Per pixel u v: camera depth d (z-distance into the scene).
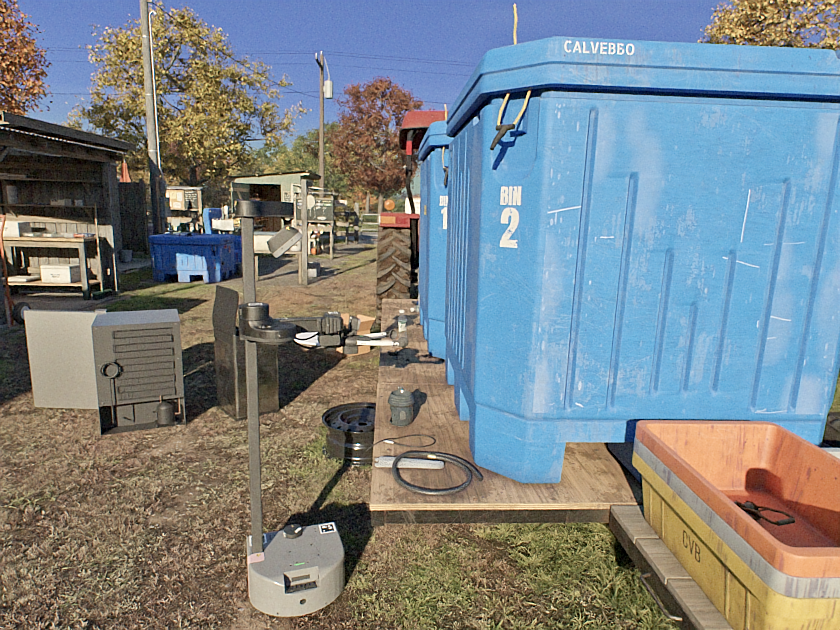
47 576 2.041
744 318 1.555
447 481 1.663
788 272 1.534
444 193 2.809
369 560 2.179
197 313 6.910
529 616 1.909
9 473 2.772
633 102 1.417
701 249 1.506
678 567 1.288
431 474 1.704
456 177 2.159
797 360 1.604
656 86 1.399
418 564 2.162
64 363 3.567
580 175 1.447
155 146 13.318
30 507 2.455
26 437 3.216
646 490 1.451
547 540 2.288
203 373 4.517
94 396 3.606
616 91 1.430
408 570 2.135
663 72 1.396
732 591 1.085
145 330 3.233
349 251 17.190
